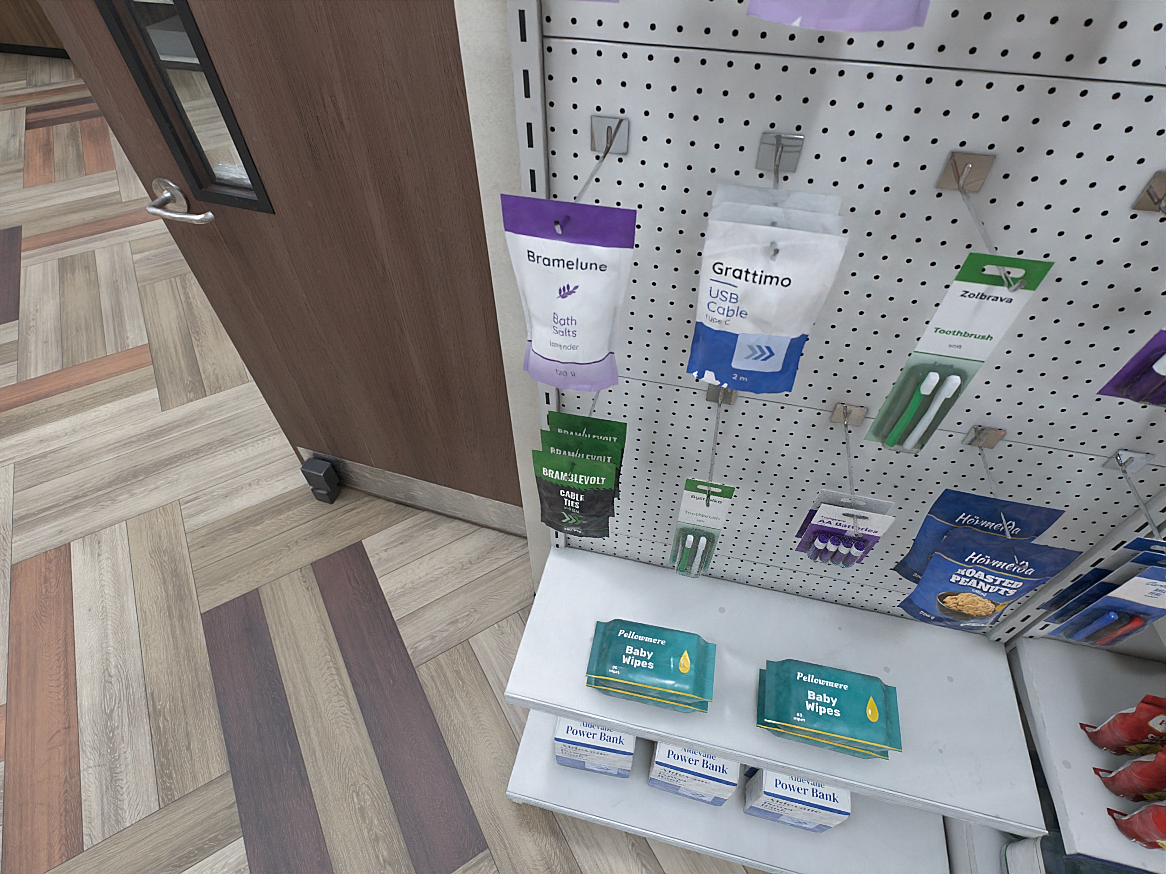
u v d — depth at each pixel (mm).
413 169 1013
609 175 662
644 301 773
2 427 2142
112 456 2055
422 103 923
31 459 2044
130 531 1856
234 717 1497
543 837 1332
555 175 676
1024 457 814
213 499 1937
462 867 1296
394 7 835
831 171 604
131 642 1623
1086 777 955
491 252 839
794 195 533
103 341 2459
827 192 620
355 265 1217
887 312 704
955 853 1194
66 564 1779
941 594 765
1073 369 701
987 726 1041
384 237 1140
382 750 1448
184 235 1310
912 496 921
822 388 809
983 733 1033
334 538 1842
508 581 1747
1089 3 469
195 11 929
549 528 1350
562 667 1106
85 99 4202
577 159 657
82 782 1400
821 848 1205
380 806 1371
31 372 2334
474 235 1073
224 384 2293
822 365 781
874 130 569
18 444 2089
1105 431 753
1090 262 610
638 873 1290
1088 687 1048
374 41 877
